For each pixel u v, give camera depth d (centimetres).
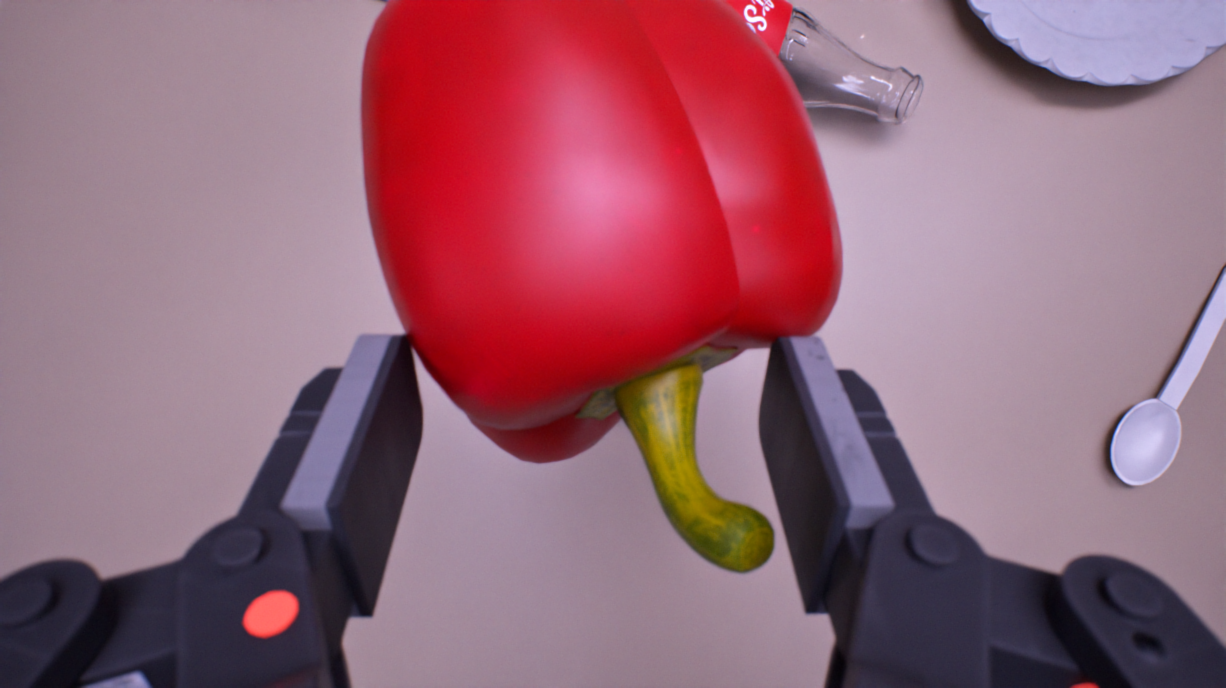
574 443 13.5
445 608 32.9
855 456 9.1
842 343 33.9
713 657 32.6
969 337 33.9
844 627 8.7
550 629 32.7
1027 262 34.2
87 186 34.9
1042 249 34.2
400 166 10.3
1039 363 33.7
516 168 9.7
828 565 9.1
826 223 10.7
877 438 9.9
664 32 10.5
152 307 34.3
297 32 35.6
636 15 10.5
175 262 34.5
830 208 10.9
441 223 9.8
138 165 35.0
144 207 34.8
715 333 10.6
